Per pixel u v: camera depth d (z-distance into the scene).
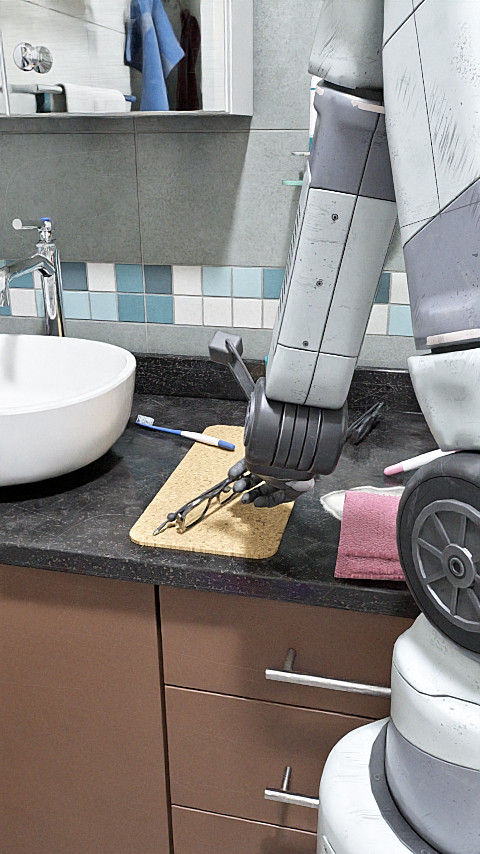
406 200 0.401
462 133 0.362
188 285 1.190
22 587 0.847
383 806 0.471
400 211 0.407
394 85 0.393
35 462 0.857
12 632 0.877
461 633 0.402
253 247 1.143
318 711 0.814
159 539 0.800
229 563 0.762
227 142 1.094
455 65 0.358
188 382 1.233
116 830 0.964
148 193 1.150
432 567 0.410
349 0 0.414
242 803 0.893
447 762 0.416
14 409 0.821
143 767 0.909
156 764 0.902
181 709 0.859
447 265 0.385
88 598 0.830
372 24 0.415
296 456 0.573
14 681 0.906
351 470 0.970
